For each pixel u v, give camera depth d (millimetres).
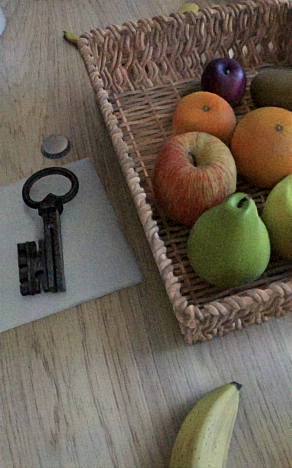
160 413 448
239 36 626
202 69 643
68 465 426
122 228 542
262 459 425
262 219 503
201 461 392
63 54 676
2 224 546
